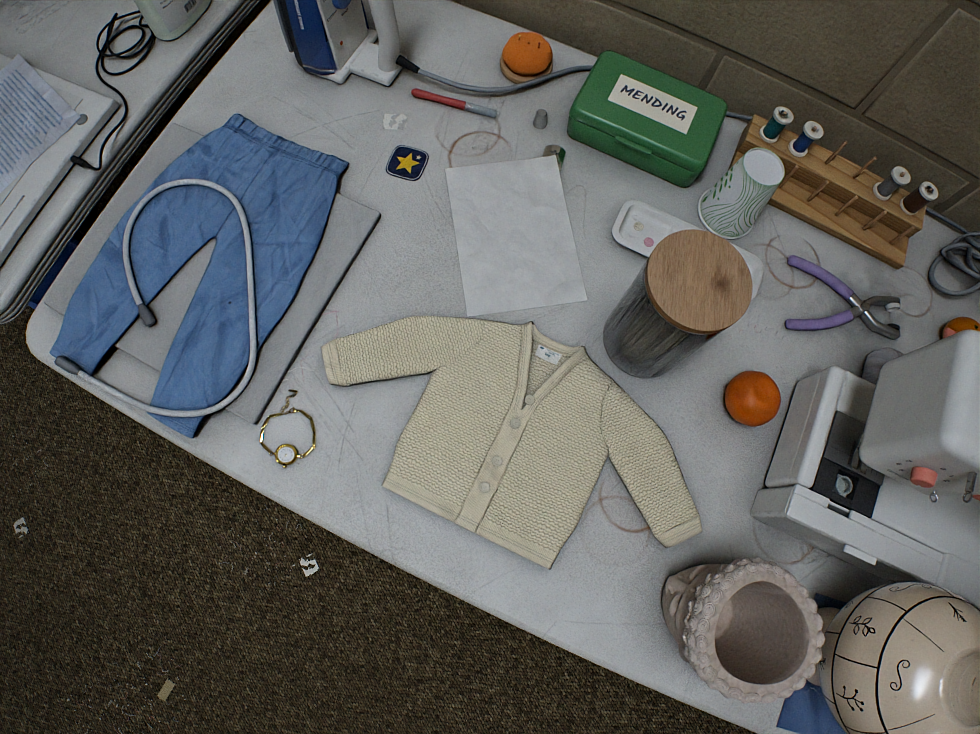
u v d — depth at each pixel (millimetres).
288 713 1189
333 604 1260
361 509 612
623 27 756
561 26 803
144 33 782
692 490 633
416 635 1250
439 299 682
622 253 709
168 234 672
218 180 695
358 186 719
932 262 730
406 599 1271
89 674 1182
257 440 627
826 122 736
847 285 712
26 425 1332
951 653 393
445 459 622
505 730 1202
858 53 622
